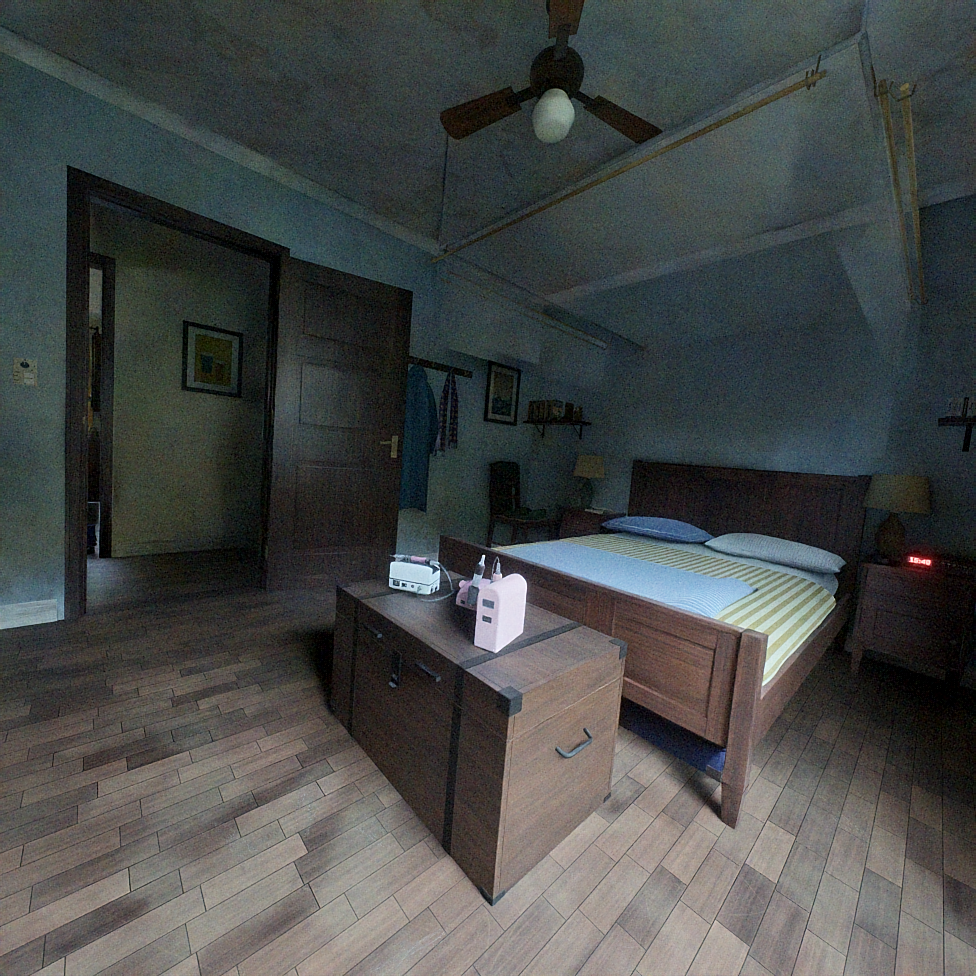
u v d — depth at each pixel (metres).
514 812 0.949
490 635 1.102
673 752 1.470
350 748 1.381
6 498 1.947
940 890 1.054
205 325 3.389
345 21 1.620
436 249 3.315
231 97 2.029
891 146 1.124
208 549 3.584
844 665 2.319
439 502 3.642
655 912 0.947
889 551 2.267
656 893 0.990
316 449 2.761
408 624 1.238
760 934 0.919
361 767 1.304
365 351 2.860
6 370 1.905
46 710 1.445
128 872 0.942
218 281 3.437
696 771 1.404
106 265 2.976
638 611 1.401
